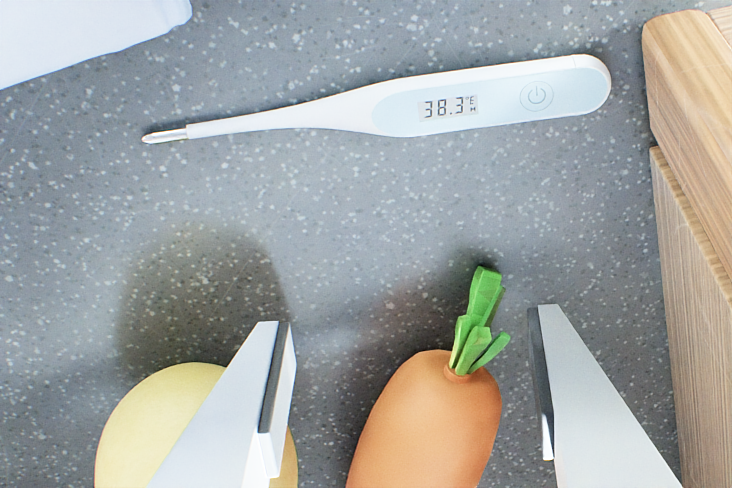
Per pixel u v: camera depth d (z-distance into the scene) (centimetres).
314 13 28.0
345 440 38.2
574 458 16.6
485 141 31.6
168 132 28.9
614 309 36.9
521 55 30.0
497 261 34.5
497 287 34.2
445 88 29.2
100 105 28.2
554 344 19.3
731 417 30.6
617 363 38.6
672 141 29.2
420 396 33.7
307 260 32.9
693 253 30.2
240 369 18.7
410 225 32.9
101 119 28.5
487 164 32.1
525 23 29.4
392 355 36.1
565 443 16.9
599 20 29.8
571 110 30.5
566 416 17.5
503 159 32.1
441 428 33.8
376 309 34.7
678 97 27.3
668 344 38.5
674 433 41.7
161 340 33.7
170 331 33.5
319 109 29.2
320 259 33.0
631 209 34.3
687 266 31.5
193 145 29.6
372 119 29.3
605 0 29.5
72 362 33.5
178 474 16.3
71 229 30.4
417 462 34.1
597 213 34.1
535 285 35.5
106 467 30.4
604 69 30.0
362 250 33.1
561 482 17.2
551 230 34.2
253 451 17.1
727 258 26.3
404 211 32.6
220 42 27.9
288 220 31.9
